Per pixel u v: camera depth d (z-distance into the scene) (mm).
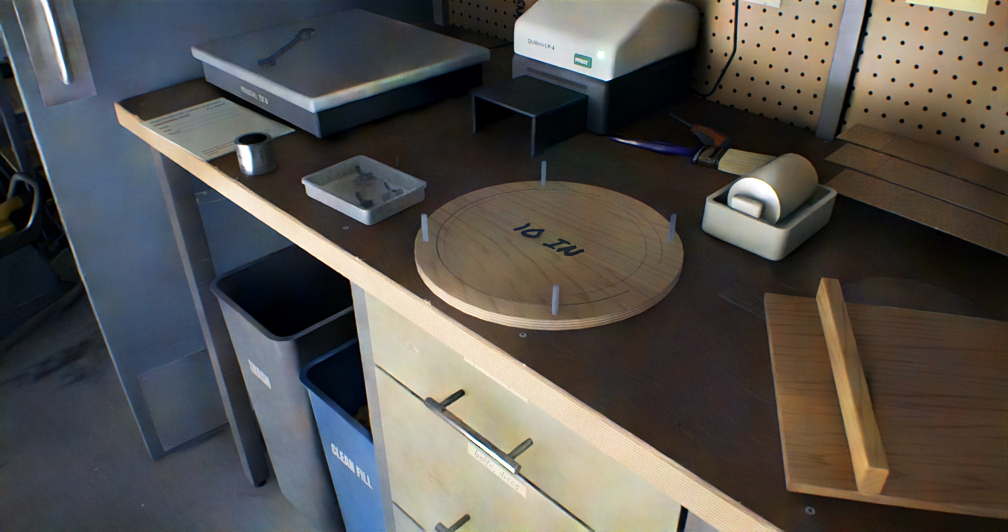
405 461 959
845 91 1005
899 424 567
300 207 870
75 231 1354
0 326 1995
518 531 815
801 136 1065
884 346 647
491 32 1464
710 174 957
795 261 783
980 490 511
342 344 1302
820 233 833
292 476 1506
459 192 908
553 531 760
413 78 1072
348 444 1200
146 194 1416
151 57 1311
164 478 1668
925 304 721
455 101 1168
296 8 1450
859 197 832
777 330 665
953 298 730
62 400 1869
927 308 715
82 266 1391
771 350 646
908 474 525
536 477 741
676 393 610
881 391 599
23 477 1651
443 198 894
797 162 813
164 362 1599
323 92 988
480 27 1481
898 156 929
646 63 1042
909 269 773
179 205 1245
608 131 1042
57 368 1973
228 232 1566
